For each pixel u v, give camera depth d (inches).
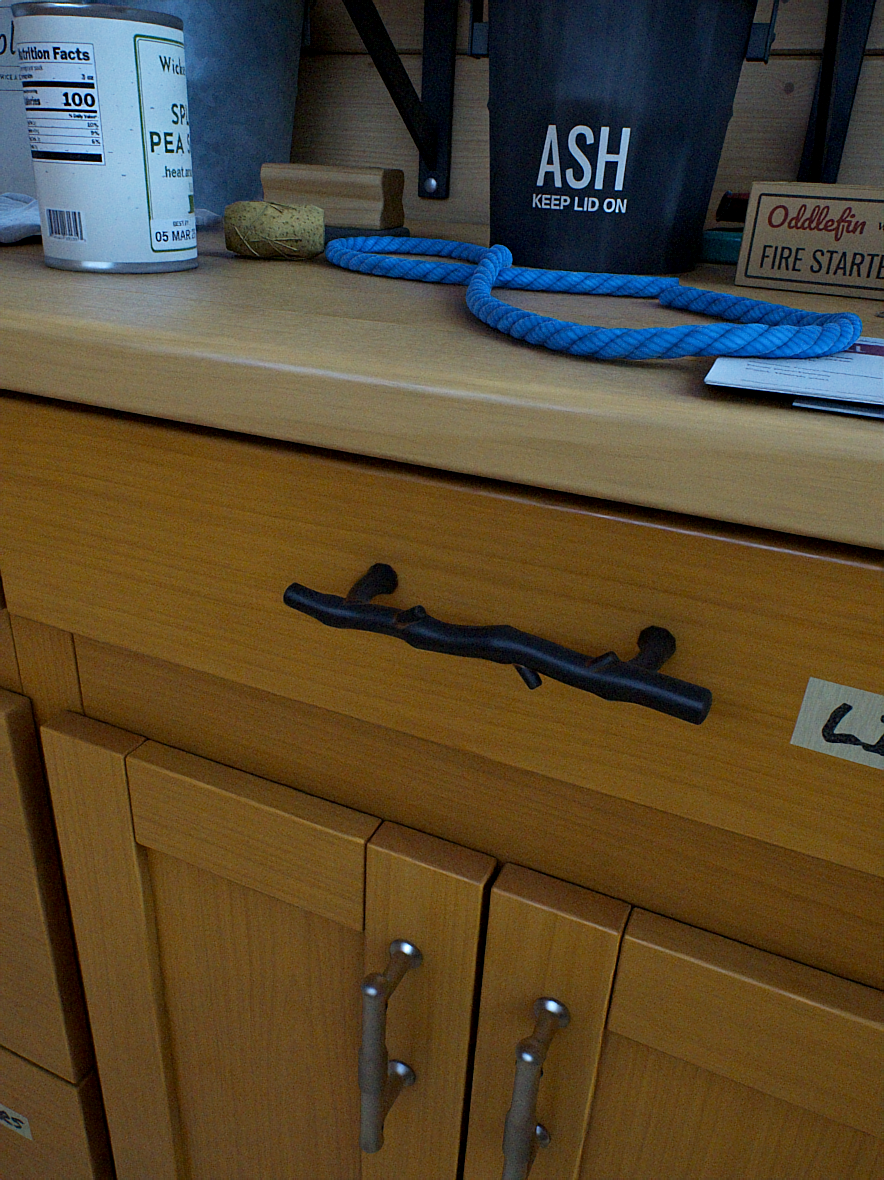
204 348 11.86
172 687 16.41
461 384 10.55
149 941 18.70
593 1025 14.17
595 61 18.73
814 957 12.89
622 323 14.42
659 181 19.89
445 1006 15.46
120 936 18.92
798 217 18.51
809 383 10.07
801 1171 13.94
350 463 12.16
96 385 12.81
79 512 14.61
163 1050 20.16
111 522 14.39
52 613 15.85
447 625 11.06
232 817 15.94
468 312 14.78
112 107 16.07
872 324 15.43
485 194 34.10
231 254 21.10
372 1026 14.37
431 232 29.44
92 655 17.01
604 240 20.38
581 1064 14.61
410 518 12.02
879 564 9.80
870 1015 12.15
